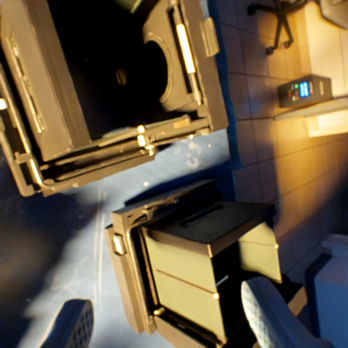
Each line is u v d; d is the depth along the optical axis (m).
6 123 0.118
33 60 0.081
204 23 0.103
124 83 0.170
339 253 2.141
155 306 0.183
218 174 0.245
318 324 1.995
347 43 1.749
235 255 0.188
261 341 0.087
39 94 0.089
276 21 1.847
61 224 0.152
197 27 0.102
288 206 1.867
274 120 1.769
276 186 1.764
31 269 0.141
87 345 0.094
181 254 0.137
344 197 2.666
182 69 0.125
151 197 0.186
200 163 0.230
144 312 0.160
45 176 0.139
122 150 0.170
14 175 0.126
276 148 1.780
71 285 0.154
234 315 0.147
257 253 0.171
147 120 0.168
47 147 0.109
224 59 0.309
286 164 1.867
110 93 0.175
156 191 0.198
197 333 0.138
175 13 0.108
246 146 1.548
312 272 1.962
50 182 0.129
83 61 0.164
